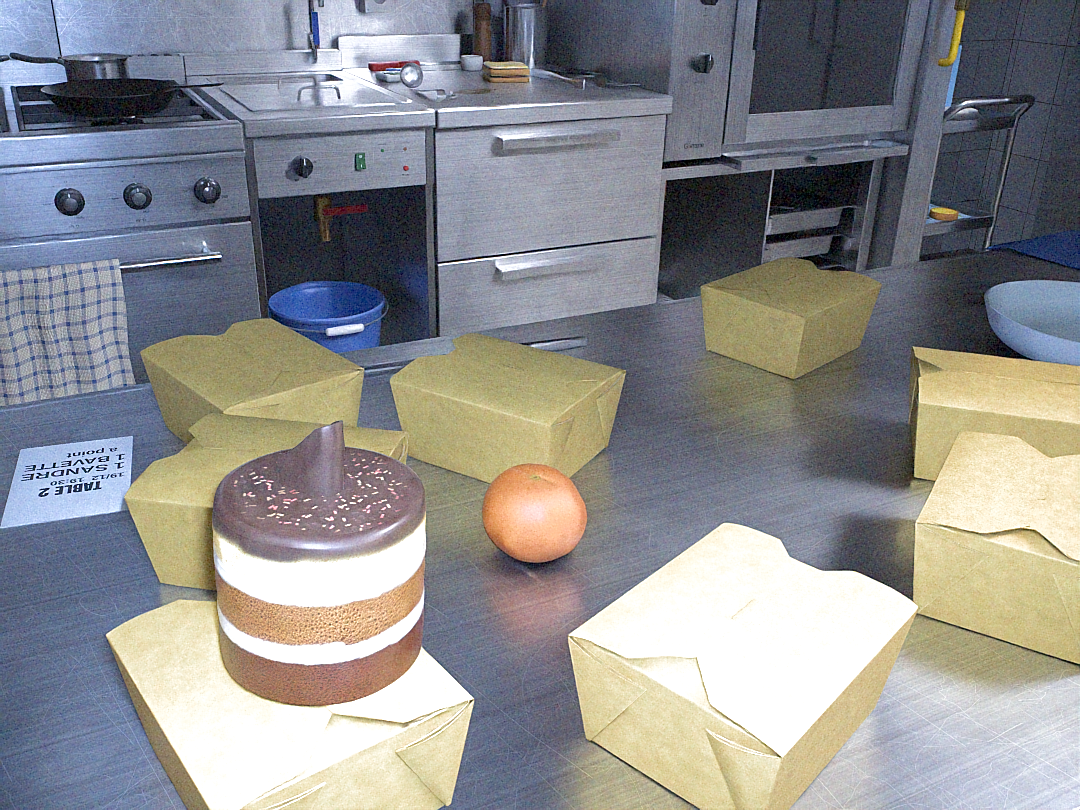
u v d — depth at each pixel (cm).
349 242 281.9
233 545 37.7
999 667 53.2
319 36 265.4
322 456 39.2
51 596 57.0
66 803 43.7
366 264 270.8
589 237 243.6
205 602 45.8
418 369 70.7
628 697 44.0
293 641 38.3
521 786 45.1
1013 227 392.7
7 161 179.2
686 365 89.4
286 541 36.8
